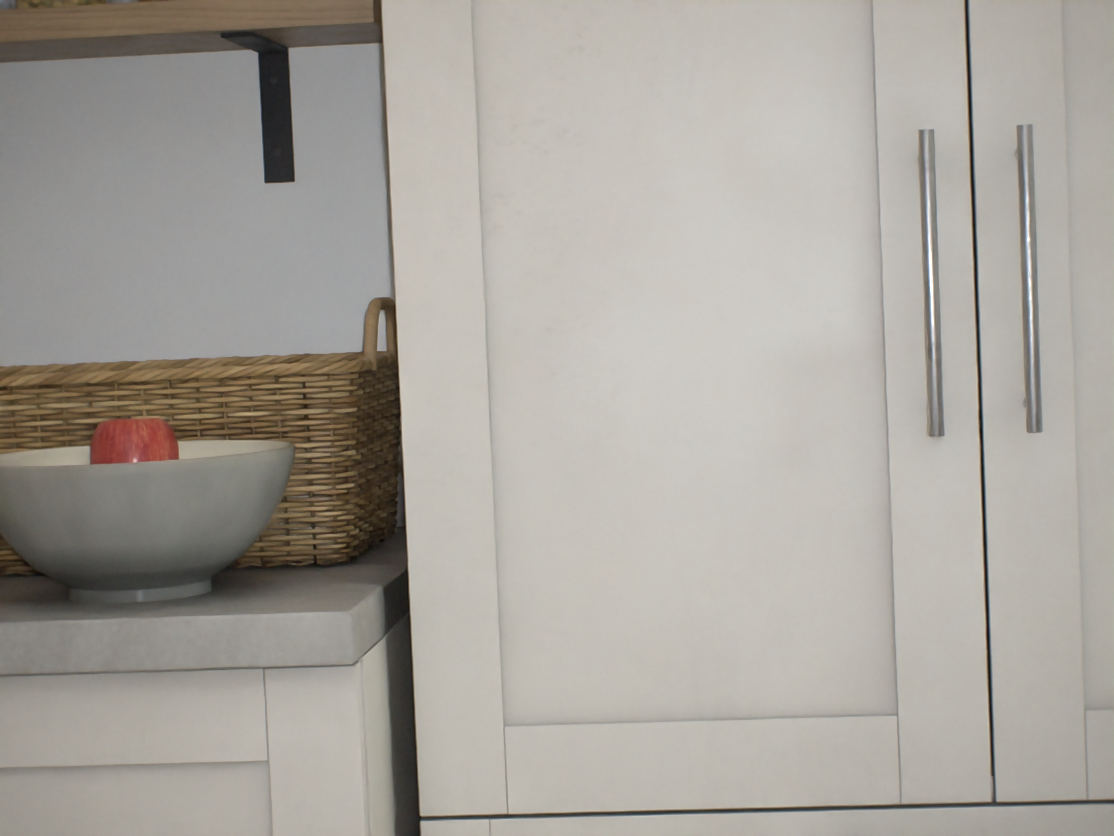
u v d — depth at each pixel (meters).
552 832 1.978
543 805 1.978
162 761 1.878
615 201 1.952
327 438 2.114
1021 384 1.926
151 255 2.471
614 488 1.966
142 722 1.878
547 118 1.953
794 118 1.937
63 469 1.872
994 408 1.929
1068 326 1.921
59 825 1.896
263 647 1.846
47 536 1.904
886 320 1.932
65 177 2.473
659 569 1.967
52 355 2.485
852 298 1.941
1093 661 1.942
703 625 1.966
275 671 1.867
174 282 2.470
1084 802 1.949
